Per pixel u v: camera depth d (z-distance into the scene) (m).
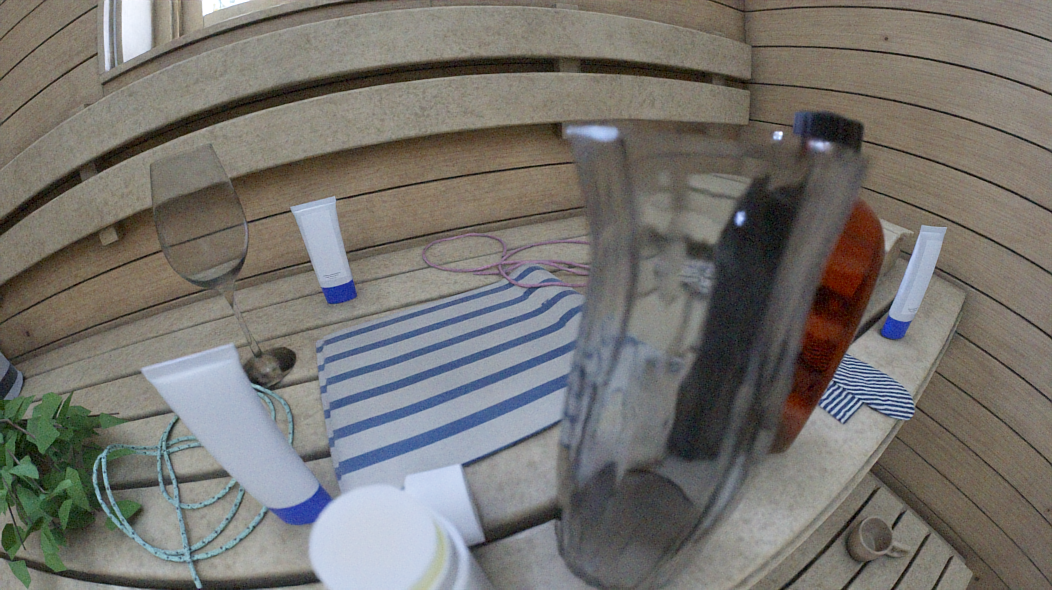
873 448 0.183
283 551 0.153
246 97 0.353
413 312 0.383
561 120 0.537
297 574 0.145
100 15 0.174
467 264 0.498
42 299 0.291
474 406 0.262
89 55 0.200
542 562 0.159
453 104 0.466
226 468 0.137
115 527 0.116
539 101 0.509
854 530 0.402
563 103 0.523
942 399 0.396
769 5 0.521
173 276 0.430
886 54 0.355
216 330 0.375
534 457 0.224
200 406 0.118
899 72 0.349
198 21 0.366
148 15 0.277
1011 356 0.258
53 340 0.325
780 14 0.510
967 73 0.229
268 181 0.446
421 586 0.078
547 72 0.495
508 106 0.496
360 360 0.312
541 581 0.150
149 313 0.429
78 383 0.256
